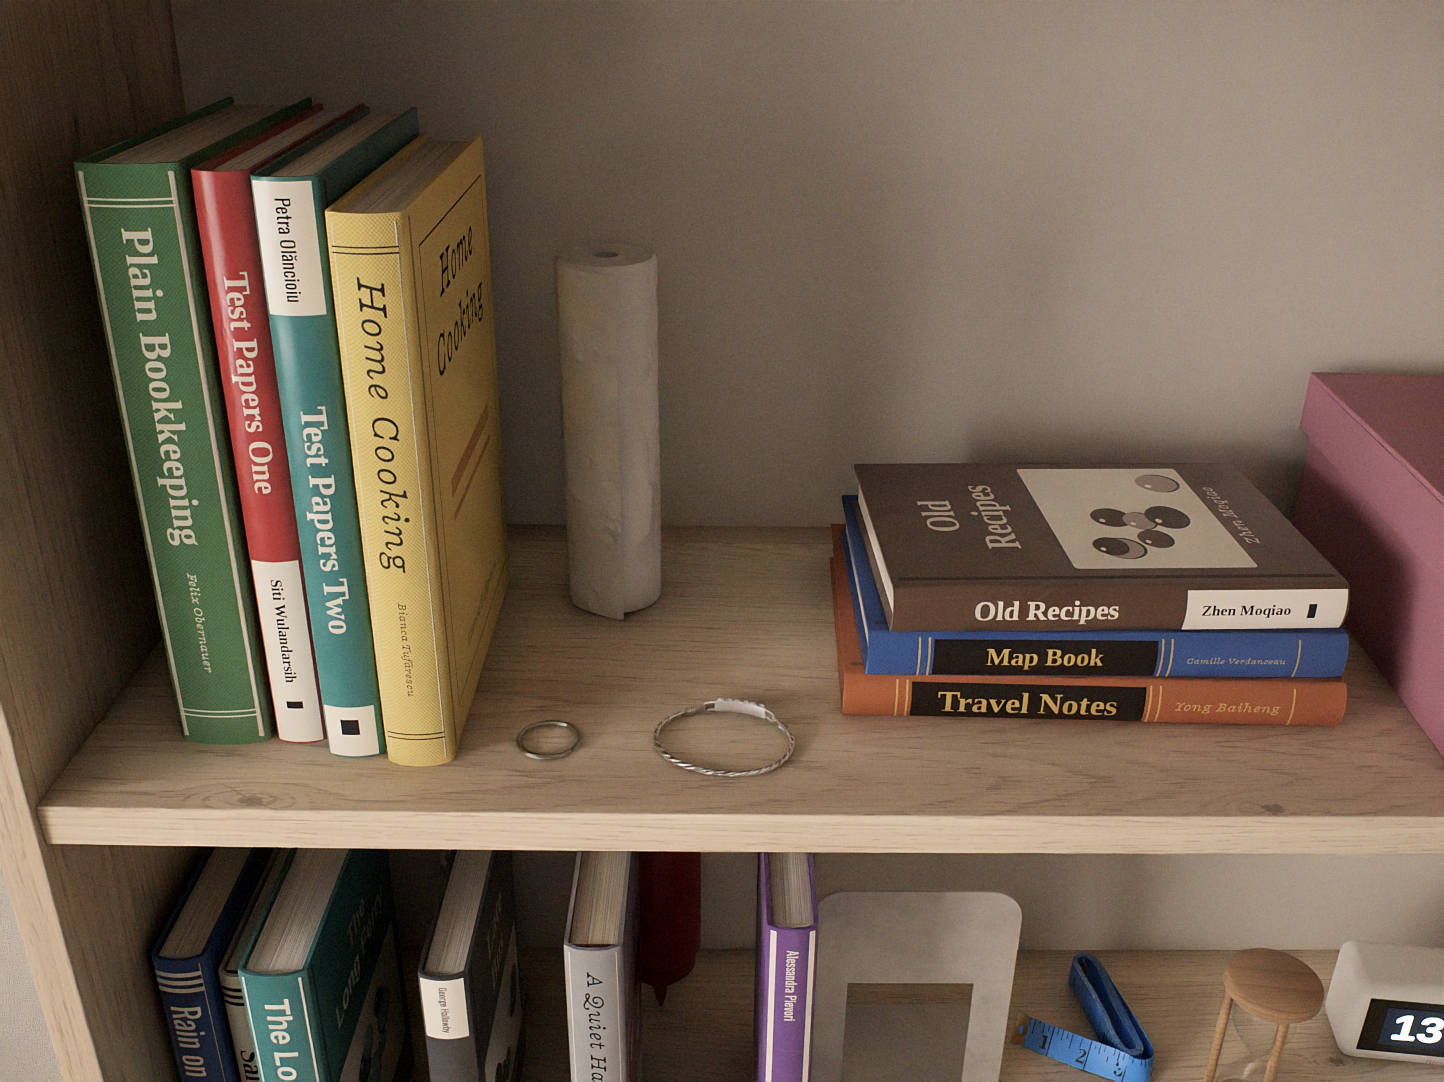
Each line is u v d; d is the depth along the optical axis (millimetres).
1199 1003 936
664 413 802
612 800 580
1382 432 687
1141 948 984
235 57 714
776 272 766
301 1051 663
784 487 823
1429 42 712
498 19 706
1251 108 727
